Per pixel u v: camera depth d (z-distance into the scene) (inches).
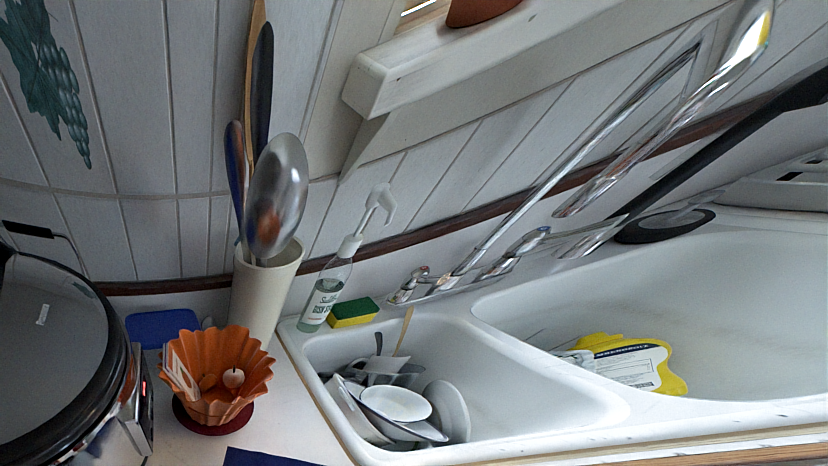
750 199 25.54
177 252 18.75
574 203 15.06
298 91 15.32
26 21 13.16
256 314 17.89
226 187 16.83
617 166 14.44
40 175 15.57
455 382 22.34
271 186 11.20
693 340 24.55
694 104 13.63
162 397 18.67
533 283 23.81
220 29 13.78
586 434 16.08
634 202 23.19
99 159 15.30
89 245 17.78
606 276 25.38
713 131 22.12
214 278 20.33
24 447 6.59
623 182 24.27
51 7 13.04
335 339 22.78
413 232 21.99
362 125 16.66
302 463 15.49
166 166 15.76
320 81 15.41
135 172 15.73
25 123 14.53
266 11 13.86
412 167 19.05
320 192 18.28
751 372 23.54
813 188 24.46
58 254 18.02
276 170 11.00
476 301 23.33
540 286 24.20
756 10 14.83
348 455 15.83
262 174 11.29
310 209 18.78
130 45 13.58
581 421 17.61
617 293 26.20
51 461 7.32
